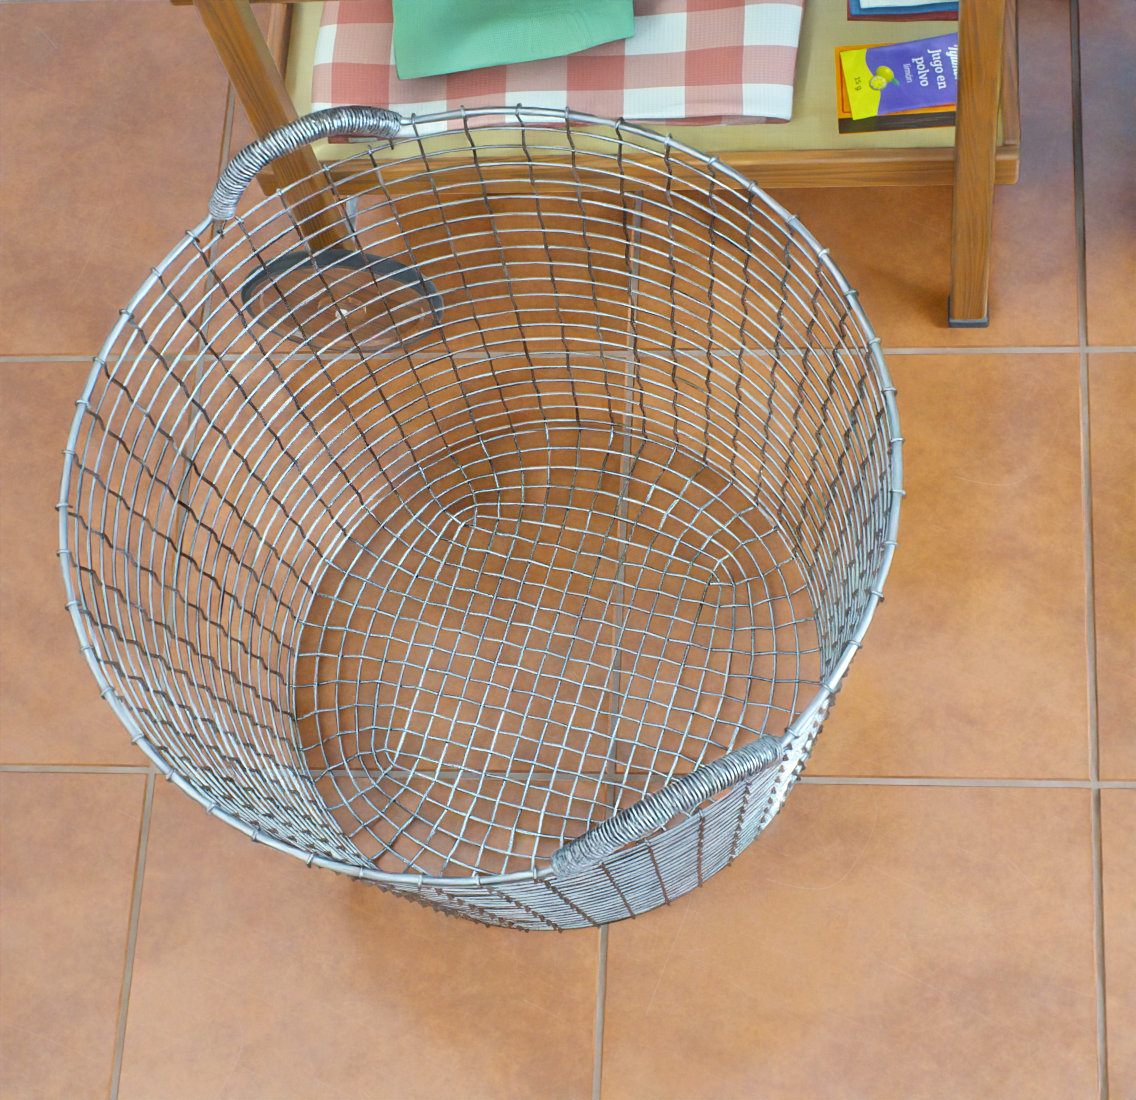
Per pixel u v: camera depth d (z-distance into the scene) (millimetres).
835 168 1926
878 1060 1891
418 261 2202
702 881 1943
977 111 1788
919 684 1998
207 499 1898
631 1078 1910
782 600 2039
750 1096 1893
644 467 2100
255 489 2139
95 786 2055
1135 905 1910
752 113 1944
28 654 2108
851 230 2159
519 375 2147
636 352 1990
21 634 2116
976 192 1896
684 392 2121
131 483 2156
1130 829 1932
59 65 2330
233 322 2203
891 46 1940
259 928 1992
